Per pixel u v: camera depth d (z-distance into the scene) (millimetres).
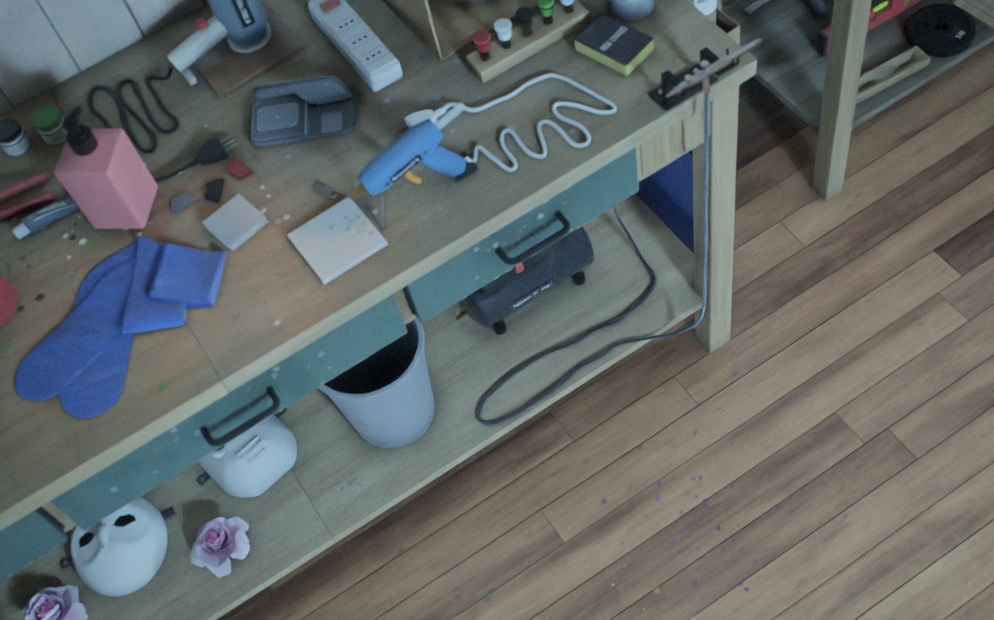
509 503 2237
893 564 2072
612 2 1728
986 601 2016
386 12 1827
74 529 2088
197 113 1771
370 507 2086
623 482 2226
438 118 1696
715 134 1801
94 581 2051
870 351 2297
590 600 2116
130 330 1564
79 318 1592
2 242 1691
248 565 2060
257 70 1789
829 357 2303
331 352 1618
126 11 1830
